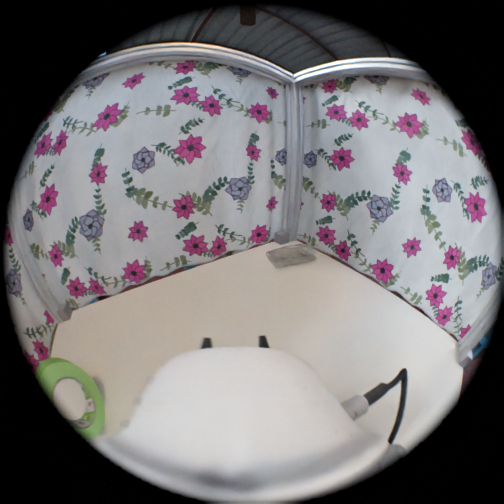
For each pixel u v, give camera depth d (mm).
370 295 264
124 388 87
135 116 129
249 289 304
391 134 143
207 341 70
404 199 191
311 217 444
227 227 406
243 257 416
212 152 278
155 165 223
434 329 118
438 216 121
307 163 381
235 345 193
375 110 135
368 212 283
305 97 255
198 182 286
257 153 339
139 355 148
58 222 102
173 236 324
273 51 628
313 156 354
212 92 186
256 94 236
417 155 113
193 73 124
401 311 202
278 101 275
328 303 260
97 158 125
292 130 325
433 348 85
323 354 170
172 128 197
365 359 144
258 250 451
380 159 200
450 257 106
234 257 416
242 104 235
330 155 305
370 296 261
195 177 277
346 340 183
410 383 65
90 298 208
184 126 205
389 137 152
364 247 317
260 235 472
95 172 138
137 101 108
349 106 183
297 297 281
